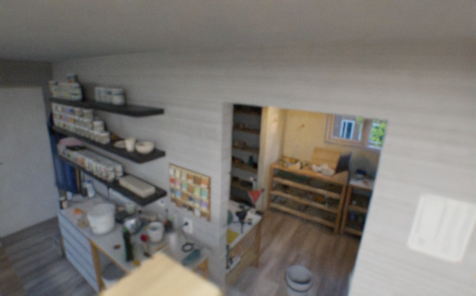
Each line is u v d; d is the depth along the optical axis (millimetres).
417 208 996
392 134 1006
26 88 2871
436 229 966
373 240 1129
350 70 1056
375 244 1126
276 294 2344
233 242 2047
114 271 2074
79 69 2589
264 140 3531
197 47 1542
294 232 3409
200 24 903
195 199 1791
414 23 705
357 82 1049
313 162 3845
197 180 1752
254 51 1315
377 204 1091
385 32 850
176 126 1796
